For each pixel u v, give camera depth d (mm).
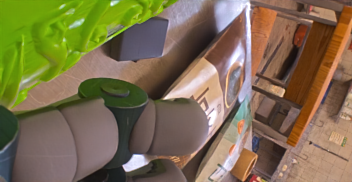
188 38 286
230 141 473
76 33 70
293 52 5355
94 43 82
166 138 51
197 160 479
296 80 1334
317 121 4647
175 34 264
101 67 202
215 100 304
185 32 277
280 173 4057
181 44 280
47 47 61
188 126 53
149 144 51
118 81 56
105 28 79
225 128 482
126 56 201
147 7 88
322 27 1226
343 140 4309
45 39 60
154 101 54
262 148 4576
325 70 757
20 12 54
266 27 1678
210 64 283
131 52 204
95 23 70
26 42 58
